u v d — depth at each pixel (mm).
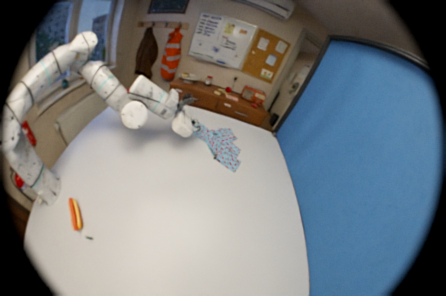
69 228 147
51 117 380
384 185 166
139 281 174
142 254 243
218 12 904
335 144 441
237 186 546
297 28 896
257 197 535
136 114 364
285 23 891
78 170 297
